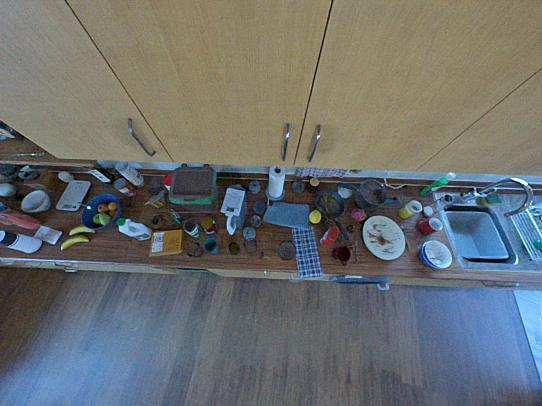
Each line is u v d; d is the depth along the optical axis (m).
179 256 1.088
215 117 0.497
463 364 1.634
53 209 1.203
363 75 0.389
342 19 0.312
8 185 1.200
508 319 1.769
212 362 1.635
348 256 1.026
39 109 0.498
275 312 1.788
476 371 1.615
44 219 1.176
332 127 0.510
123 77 0.413
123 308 1.798
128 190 1.189
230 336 1.711
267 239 1.129
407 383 1.583
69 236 1.133
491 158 0.592
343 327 1.741
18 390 1.559
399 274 1.052
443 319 1.768
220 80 0.410
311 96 0.434
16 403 1.527
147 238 1.121
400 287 1.877
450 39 0.330
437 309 1.801
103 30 0.339
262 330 1.730
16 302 1.816
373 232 1.125
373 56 0.358
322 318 1.769
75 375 1.598
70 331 1.723
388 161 0.625
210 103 0.461
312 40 0.339
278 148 0.592
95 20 0.327
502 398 1.546
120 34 0.344
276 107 0.463
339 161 0.636
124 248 1.106
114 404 1.526
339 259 1.004
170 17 0.319
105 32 0.342
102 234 1.139
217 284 1.884
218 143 0.583
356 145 0.566
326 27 0.327
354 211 1.115
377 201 1.225
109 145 0.612
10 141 0.929
